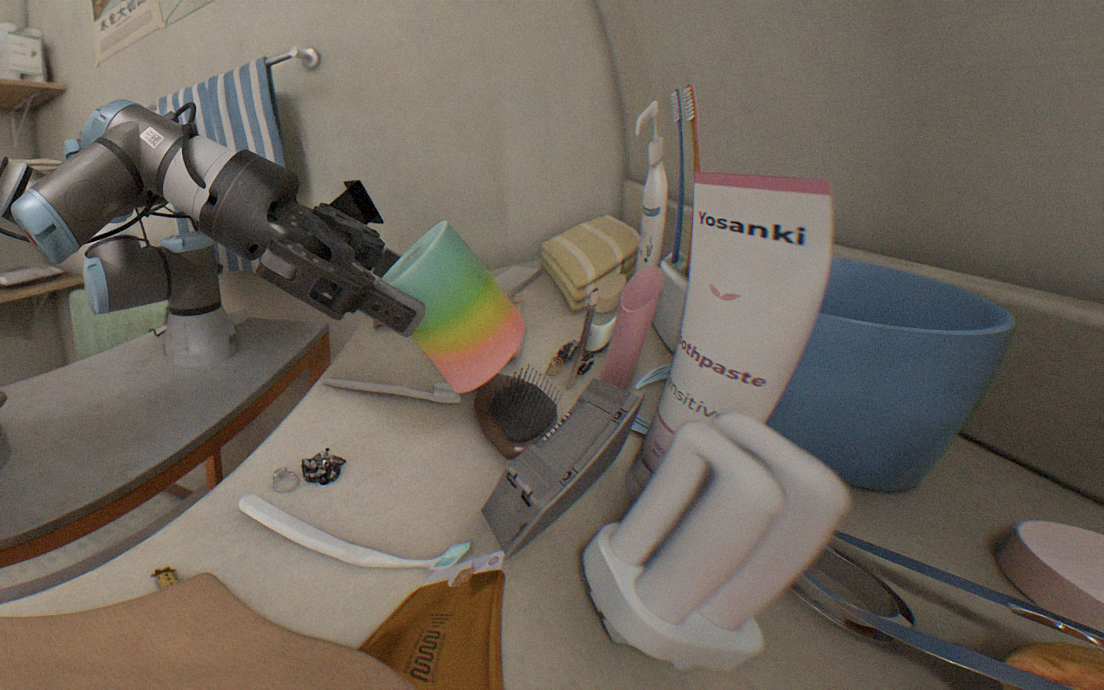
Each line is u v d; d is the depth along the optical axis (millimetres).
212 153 287
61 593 100
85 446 341
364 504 131
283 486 182
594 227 219
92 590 105
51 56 1445
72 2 1346
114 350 643
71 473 290
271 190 244
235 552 127
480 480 80
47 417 412
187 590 94
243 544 133
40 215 272
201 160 285
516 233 391
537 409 88
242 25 819
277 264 200
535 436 64
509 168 412
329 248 219
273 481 188
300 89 715
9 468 297
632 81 148
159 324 846
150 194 500
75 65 1316
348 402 264
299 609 54
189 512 177
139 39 1074
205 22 898
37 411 430
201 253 575
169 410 404
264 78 683
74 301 1120
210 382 462
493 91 437
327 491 160
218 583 95
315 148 689
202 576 103
